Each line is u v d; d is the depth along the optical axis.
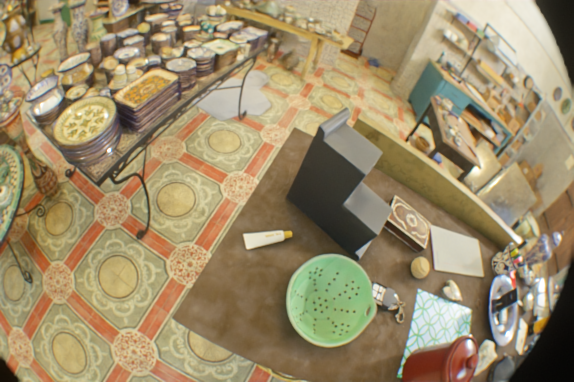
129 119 0.880
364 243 0.468
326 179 0.460
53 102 0.857
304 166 0.486
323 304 0.432
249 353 0.353
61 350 0.728
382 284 0.483
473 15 1.919
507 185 1.548
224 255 0.469
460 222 0.660
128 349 0.907
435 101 1.921
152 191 1.563
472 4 1.804
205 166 1.788
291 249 0.505
